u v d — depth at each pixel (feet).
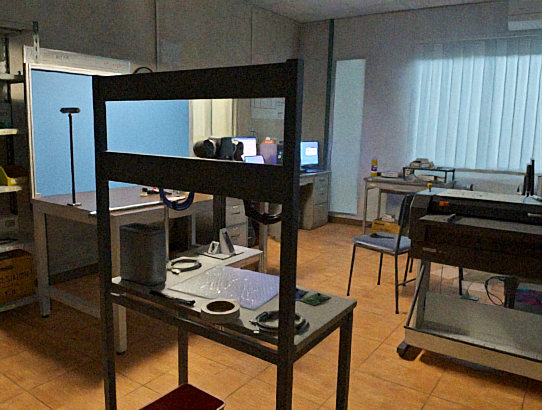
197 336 9.183
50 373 7.644
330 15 18.980
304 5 17.520
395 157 18.711
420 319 9.294
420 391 7.390
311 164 19.749
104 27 12.328
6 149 10.445
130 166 4.025
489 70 16.097
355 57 19.245
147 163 3.889
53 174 9.857
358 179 19.922
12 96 10.515
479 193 8.426
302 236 17.842
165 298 4.132
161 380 7.566
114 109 10.967
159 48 13.990
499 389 7.438
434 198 8.244
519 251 7.442
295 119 2.974
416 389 7.449
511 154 15.992
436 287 12.385
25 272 9.832
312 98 20.610
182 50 14.783
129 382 7.476
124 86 3.944
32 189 9.400
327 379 7.716
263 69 3.087
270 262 14.296
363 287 12.250
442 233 8.141
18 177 9.401
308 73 20.583
